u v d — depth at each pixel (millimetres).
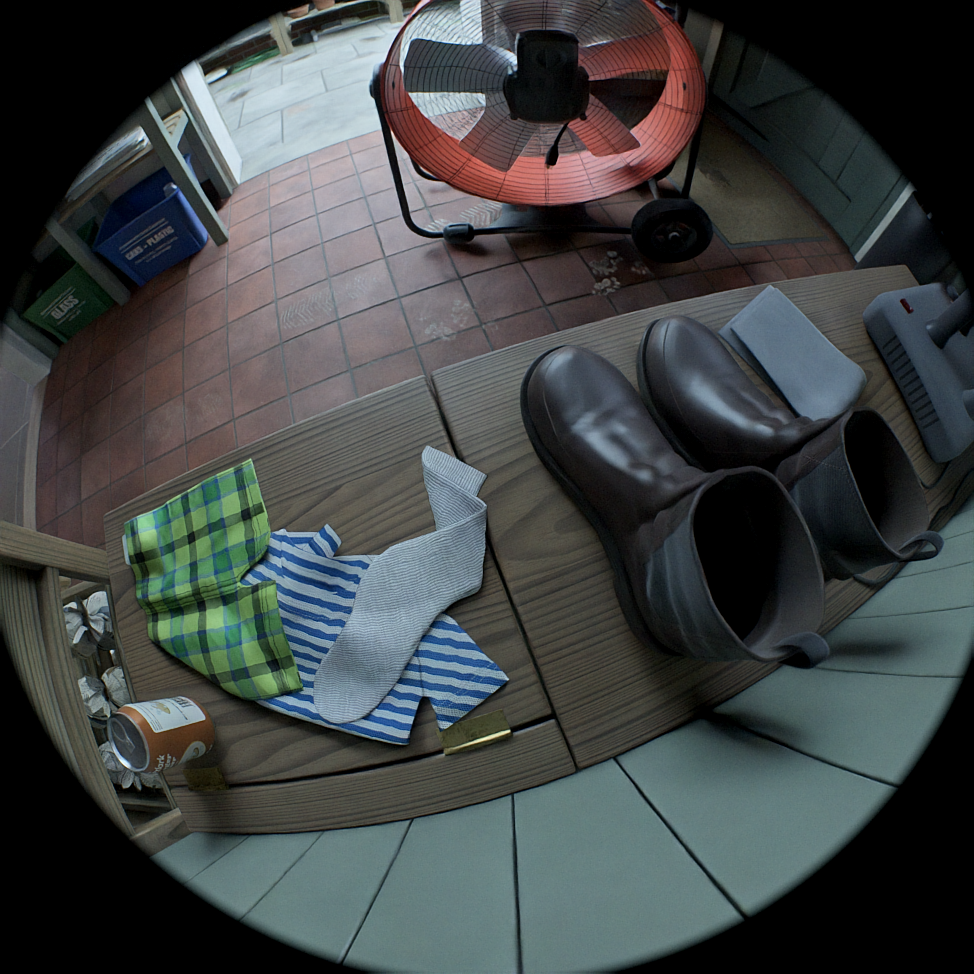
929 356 352
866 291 473
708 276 1021
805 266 1046
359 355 972
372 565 379
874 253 841
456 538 371
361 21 1800
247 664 341
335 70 1522
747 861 124
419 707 352
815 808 133
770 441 297
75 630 376
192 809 310
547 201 959
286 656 349
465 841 257
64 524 881
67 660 274
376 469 412
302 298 1029
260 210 1157
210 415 947
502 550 389
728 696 343
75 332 1070
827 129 862
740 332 430
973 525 295
